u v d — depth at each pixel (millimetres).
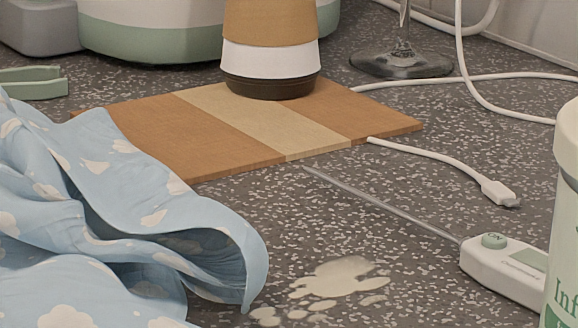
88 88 860
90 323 502
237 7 825
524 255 617
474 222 687
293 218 683
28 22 896
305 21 828
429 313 593
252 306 593
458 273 631
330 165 752
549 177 748
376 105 838
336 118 813
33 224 542
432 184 732
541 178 746
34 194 545
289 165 750
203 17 883
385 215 691
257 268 562
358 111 826
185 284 583
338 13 970
